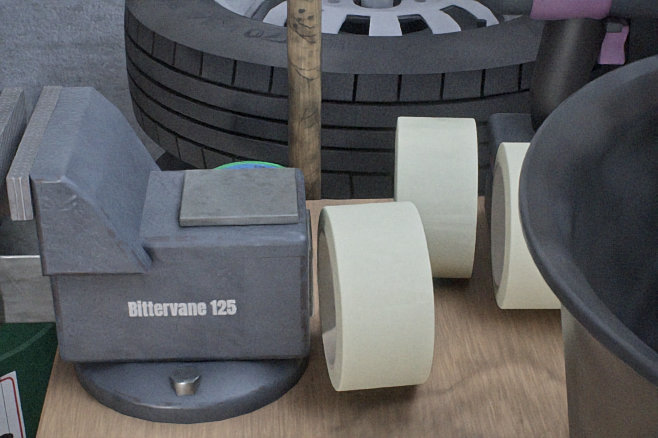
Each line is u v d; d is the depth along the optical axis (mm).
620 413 315
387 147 1199
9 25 1787
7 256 685
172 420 686
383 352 664
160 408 683
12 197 626
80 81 1833
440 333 769
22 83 1830
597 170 408
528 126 852
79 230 637
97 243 641
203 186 707
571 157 389
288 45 864
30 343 1652
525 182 360
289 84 881
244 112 1219
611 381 315
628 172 430
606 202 419
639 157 435
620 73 435
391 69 1171
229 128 1237
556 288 309
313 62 865
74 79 1831
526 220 340
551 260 320
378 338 660
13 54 1808
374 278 658
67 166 634
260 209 682
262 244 667
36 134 669
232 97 1219
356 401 707
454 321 781
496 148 827
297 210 682
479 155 1220
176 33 1255
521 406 702
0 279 691
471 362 741
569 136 396
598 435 336
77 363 718
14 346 1635
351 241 666
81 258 645
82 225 636
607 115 417
